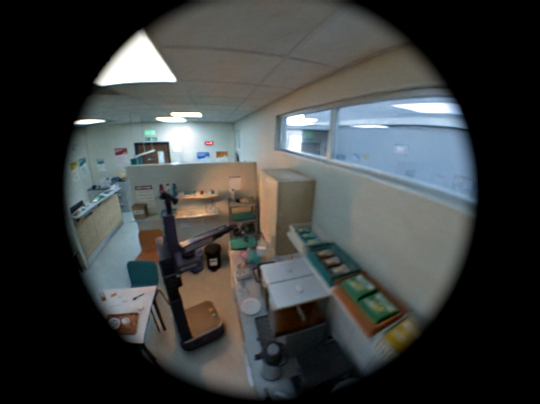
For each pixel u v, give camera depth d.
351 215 1.000
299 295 1.085
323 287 1.147
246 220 3.139
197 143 6.138
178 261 1.735
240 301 1.696
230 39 0.682
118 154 5.476
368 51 0.713
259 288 1.864
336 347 0.988
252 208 3.514
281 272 1.277
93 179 5.422
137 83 1.223
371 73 0.777
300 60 0.883
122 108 2.346
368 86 0.806
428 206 0.592
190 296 2.715
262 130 2.723
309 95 1.343
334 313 1.174
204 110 3.071
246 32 0.629
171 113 3.300
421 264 0.617
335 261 0.944
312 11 0.480
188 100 2.082
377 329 0.573
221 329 2.085
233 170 3.193
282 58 0.868
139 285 2.266
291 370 1.114
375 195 0.831
